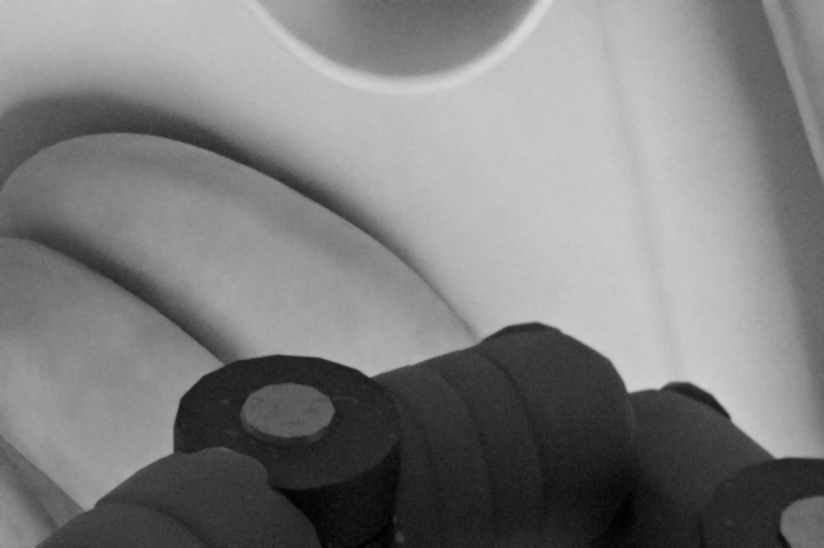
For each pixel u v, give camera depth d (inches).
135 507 5.15
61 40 15.86
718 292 14.22
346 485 5.26
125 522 5.09
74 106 16.04
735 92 13.58
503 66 14.31
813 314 13.94
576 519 5.72
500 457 5.56
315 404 5.50
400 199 15.09
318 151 15.24
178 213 14.64
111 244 14.89
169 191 14.71
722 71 13.57
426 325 14.33
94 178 15.02
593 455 5.67
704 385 14.54
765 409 14.39
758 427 14.47
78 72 15.90
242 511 5.16
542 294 14.86
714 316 14.30
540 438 5.62
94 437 13.87
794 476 5.86
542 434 5.62
